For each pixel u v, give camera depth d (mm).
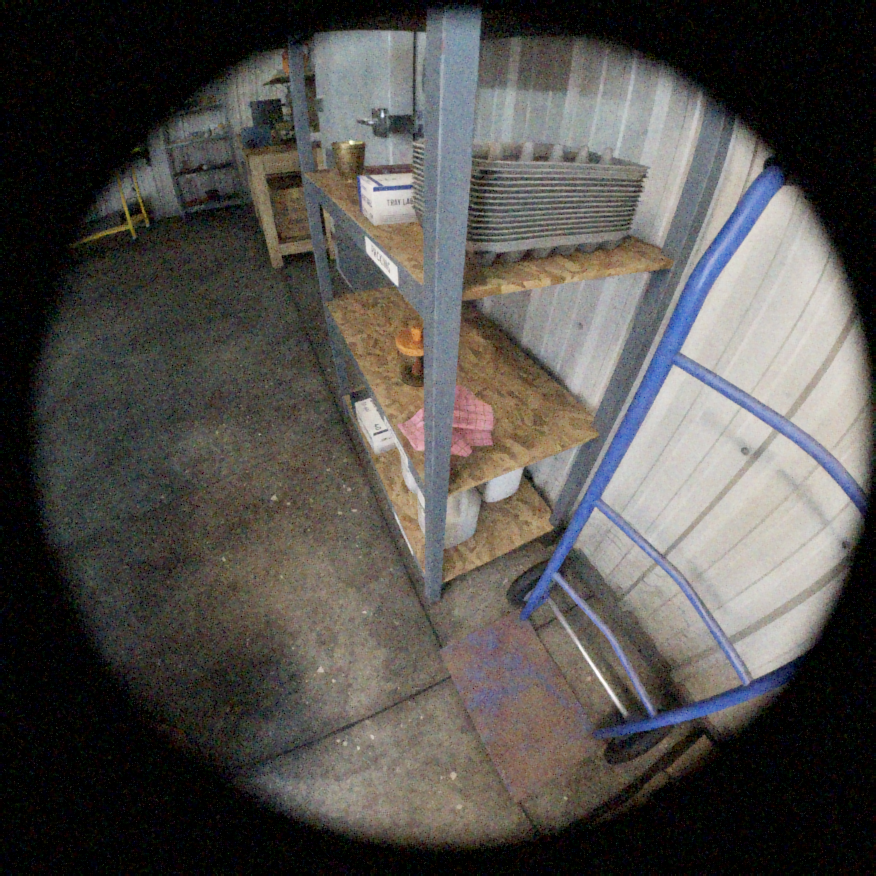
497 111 895
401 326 1140
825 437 476
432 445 579
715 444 655
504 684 925
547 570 807
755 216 300
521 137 851
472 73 272
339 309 1202
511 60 763
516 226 449
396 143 1251
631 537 558
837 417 453
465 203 350
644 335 654
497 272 469
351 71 1362
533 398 919
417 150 482
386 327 1131
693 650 825
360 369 977
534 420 861
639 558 930
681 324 371
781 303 487
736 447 621
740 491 615
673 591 847
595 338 857
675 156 549
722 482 664
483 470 747
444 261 382
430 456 607
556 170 414
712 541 715
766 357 532
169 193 3863
